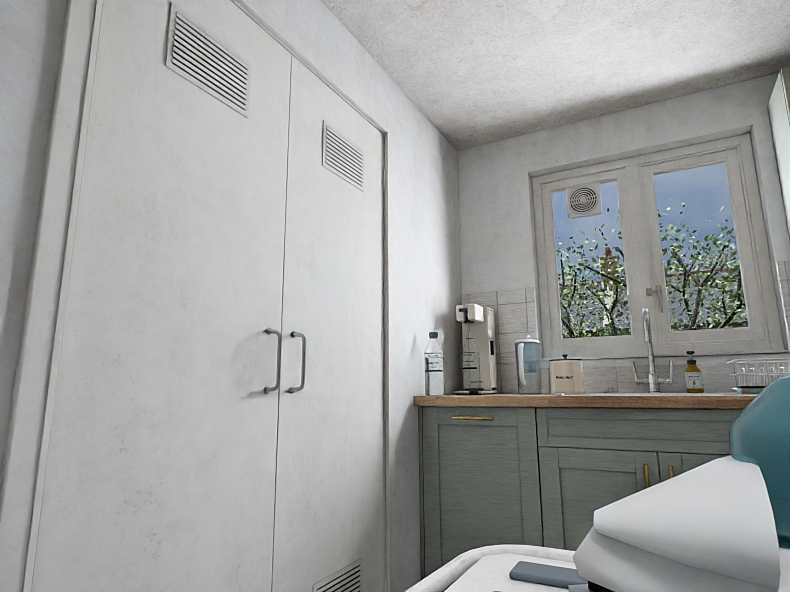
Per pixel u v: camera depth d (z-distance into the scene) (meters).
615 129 2.487
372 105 2.025
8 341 0.820
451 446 2.025
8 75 0.858
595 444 1.768
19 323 0.836
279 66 1.520
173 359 1.092
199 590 1.092
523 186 2.666
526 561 0.245
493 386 2.435
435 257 2.450
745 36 1.964
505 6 1.798
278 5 1.543
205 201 1.214
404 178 2.225
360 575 1.624
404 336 2.074
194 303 1.156
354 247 1.798
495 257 2.675
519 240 2.627
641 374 2.244
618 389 2.278
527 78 2.218
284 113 1.519
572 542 1.757
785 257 2.070
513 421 1.917
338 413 1.612
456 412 2.031
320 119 1.687
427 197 2.435
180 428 1.090
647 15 1.848
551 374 2.251
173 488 1.061
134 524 0.978
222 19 1.326
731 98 2.264
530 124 2.607
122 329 0.996
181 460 1.085
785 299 2.040
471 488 1.958
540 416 1.872
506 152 2.746
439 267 2.483
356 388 1.719
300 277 1.509
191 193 1.179
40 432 0.835
